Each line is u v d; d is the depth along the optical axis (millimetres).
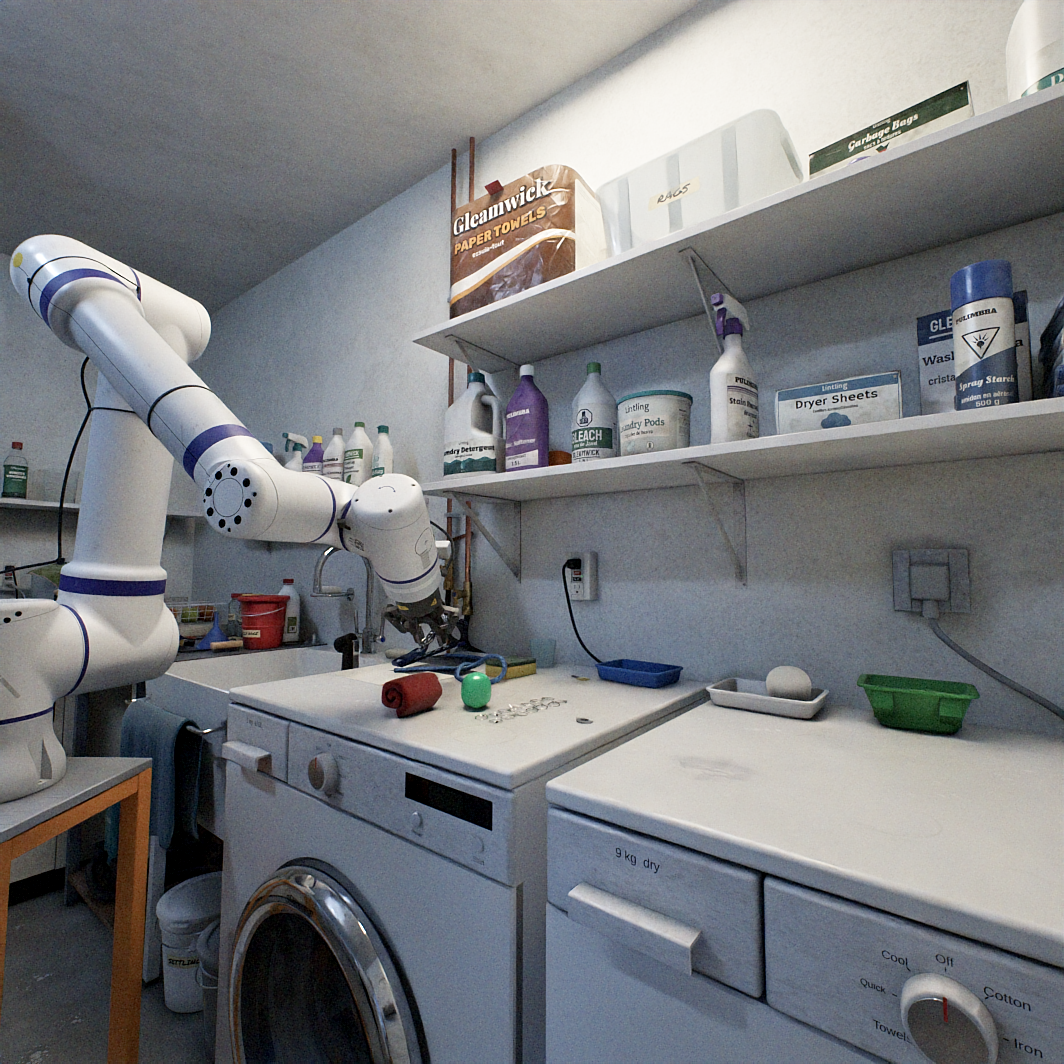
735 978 457
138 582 994
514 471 1164
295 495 732
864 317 1047
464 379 1701
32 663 852
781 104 1163
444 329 1325
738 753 679
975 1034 348
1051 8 741
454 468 1361
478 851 630
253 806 960
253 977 876
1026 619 884
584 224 1245
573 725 798
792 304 1128
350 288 2109
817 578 1072
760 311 1166
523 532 1525
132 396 776
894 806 528
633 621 1306
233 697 1022
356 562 1989
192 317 1056
